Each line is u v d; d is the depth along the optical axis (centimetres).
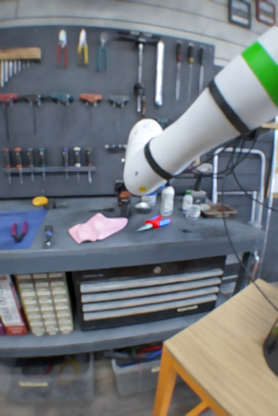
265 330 43.9
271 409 26.5
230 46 109.2
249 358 37.4
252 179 143.2
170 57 103.3
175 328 90.5
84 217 90.7
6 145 99.5
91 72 97.7
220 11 100.6
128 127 111.1
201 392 33.4
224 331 44.4
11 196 108.3
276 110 29.6
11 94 90.1
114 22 92.9
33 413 79.4
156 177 47.3
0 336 78.0
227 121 33.1
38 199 102.7
